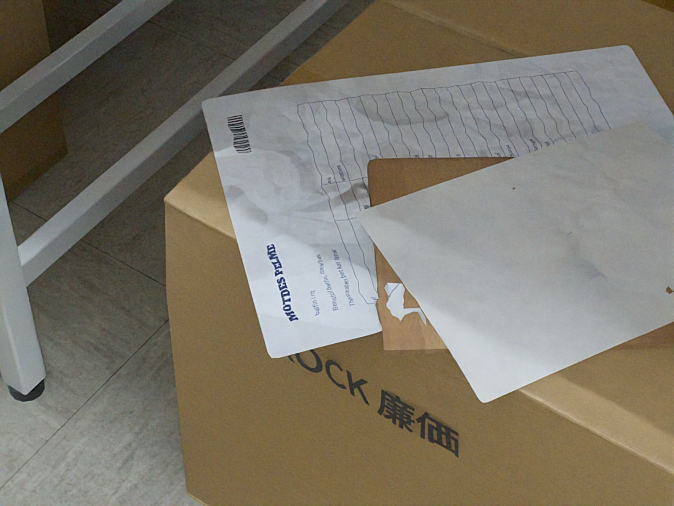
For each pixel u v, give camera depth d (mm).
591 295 682
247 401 828
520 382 648
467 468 724
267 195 739
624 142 775
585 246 708
